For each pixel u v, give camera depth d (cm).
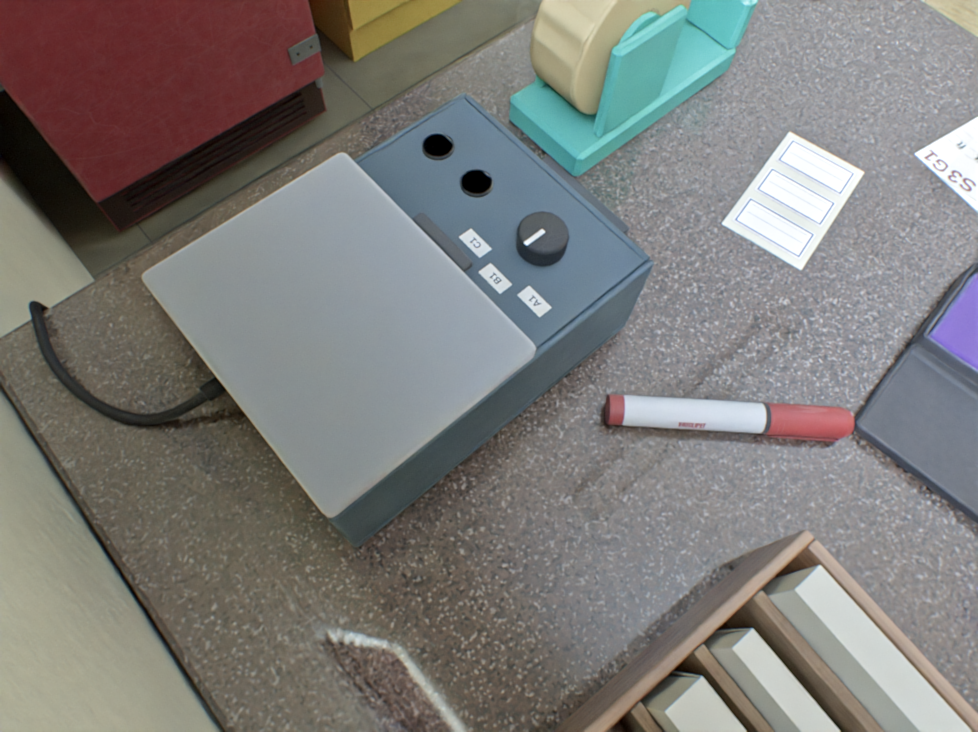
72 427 37.2
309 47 137.0
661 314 41.5
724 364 40.3
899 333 41.6
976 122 48.9
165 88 122.1
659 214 44.6
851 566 35.7
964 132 48.4
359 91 167.2
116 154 124.9
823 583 27.3
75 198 151.1
